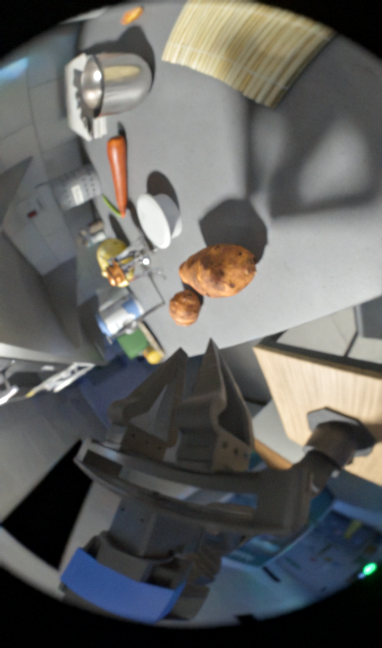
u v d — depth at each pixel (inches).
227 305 9.55
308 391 14.17
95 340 43.44
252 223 5.47
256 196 4.72
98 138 9.47
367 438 8.99
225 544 2.60
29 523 17.03
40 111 6.54
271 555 62.10
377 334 23.32
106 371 134.66
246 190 4.84
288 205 4.12
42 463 48.64
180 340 22.02
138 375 169.00
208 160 5.07
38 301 19.62
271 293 6.57
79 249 28.48
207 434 2.84
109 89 2.94
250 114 2.97
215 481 2.12
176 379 5.69
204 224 7.36
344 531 63.68
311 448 11.90
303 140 2.62
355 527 52.25
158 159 6.80
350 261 3.53
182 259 10.64
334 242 3.65
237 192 5.14
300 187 3.53
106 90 2.92
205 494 86.66
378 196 2.11
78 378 135.13
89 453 4.10
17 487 26.71
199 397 3.38
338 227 3.35
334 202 3.07
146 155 7.19
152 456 4.16
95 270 37.31
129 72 2.60
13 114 4.74
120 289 43.29
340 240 3.49
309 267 4.69
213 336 13.31
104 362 38.87
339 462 9.34
